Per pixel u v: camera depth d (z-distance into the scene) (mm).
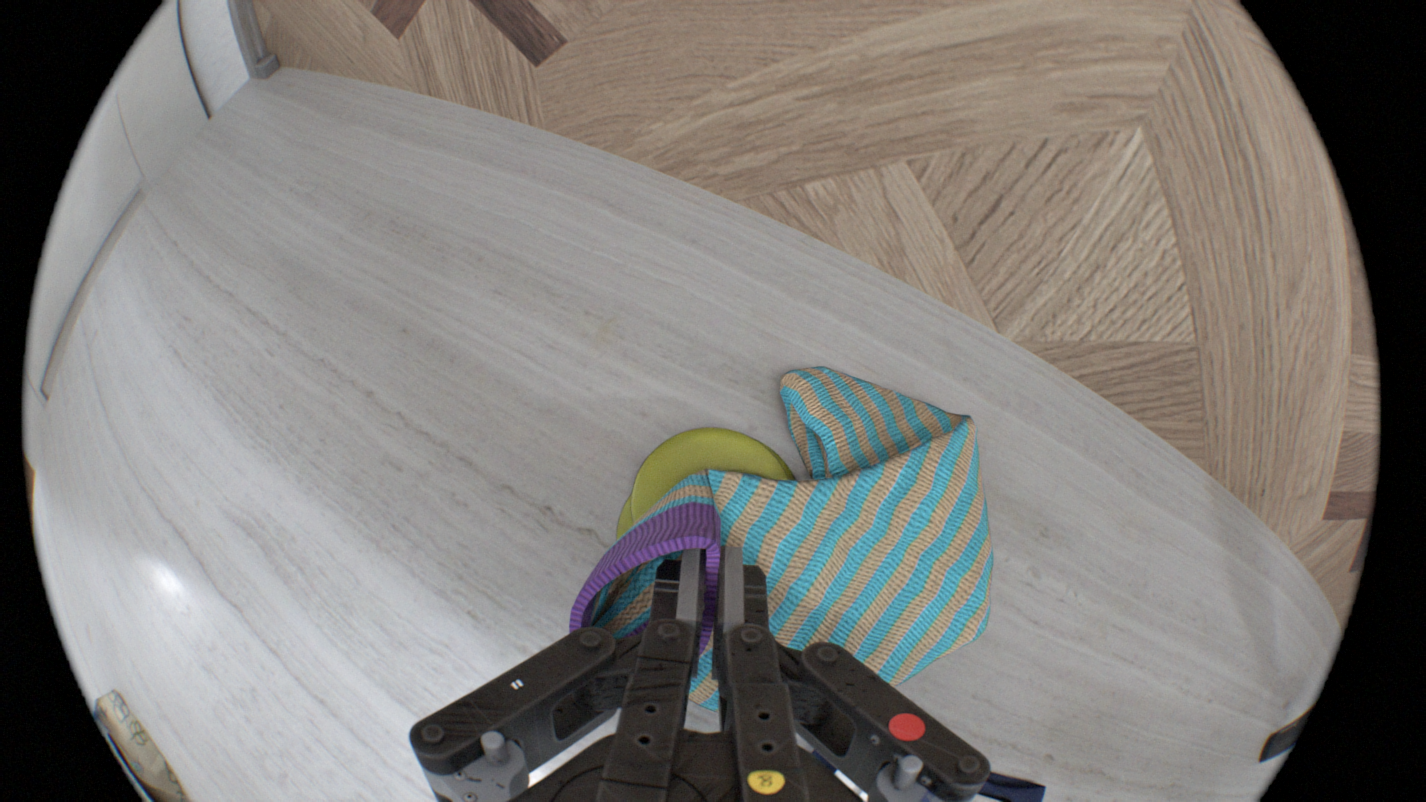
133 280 301
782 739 123
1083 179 196
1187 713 214
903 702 138
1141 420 276
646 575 217
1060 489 263
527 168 326
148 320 287
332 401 269
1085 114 173
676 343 285
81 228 302
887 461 232
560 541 249
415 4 280
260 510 246
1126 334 242
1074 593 243
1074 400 281
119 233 391
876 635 225
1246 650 223
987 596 225
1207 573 244
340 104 358
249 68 378
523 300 292
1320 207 104
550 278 297
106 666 189
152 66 284
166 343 280
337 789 198
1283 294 156
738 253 305
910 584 224
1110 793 202
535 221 310
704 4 220
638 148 317
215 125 366
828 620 227
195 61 393
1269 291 163
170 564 229
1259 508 251
